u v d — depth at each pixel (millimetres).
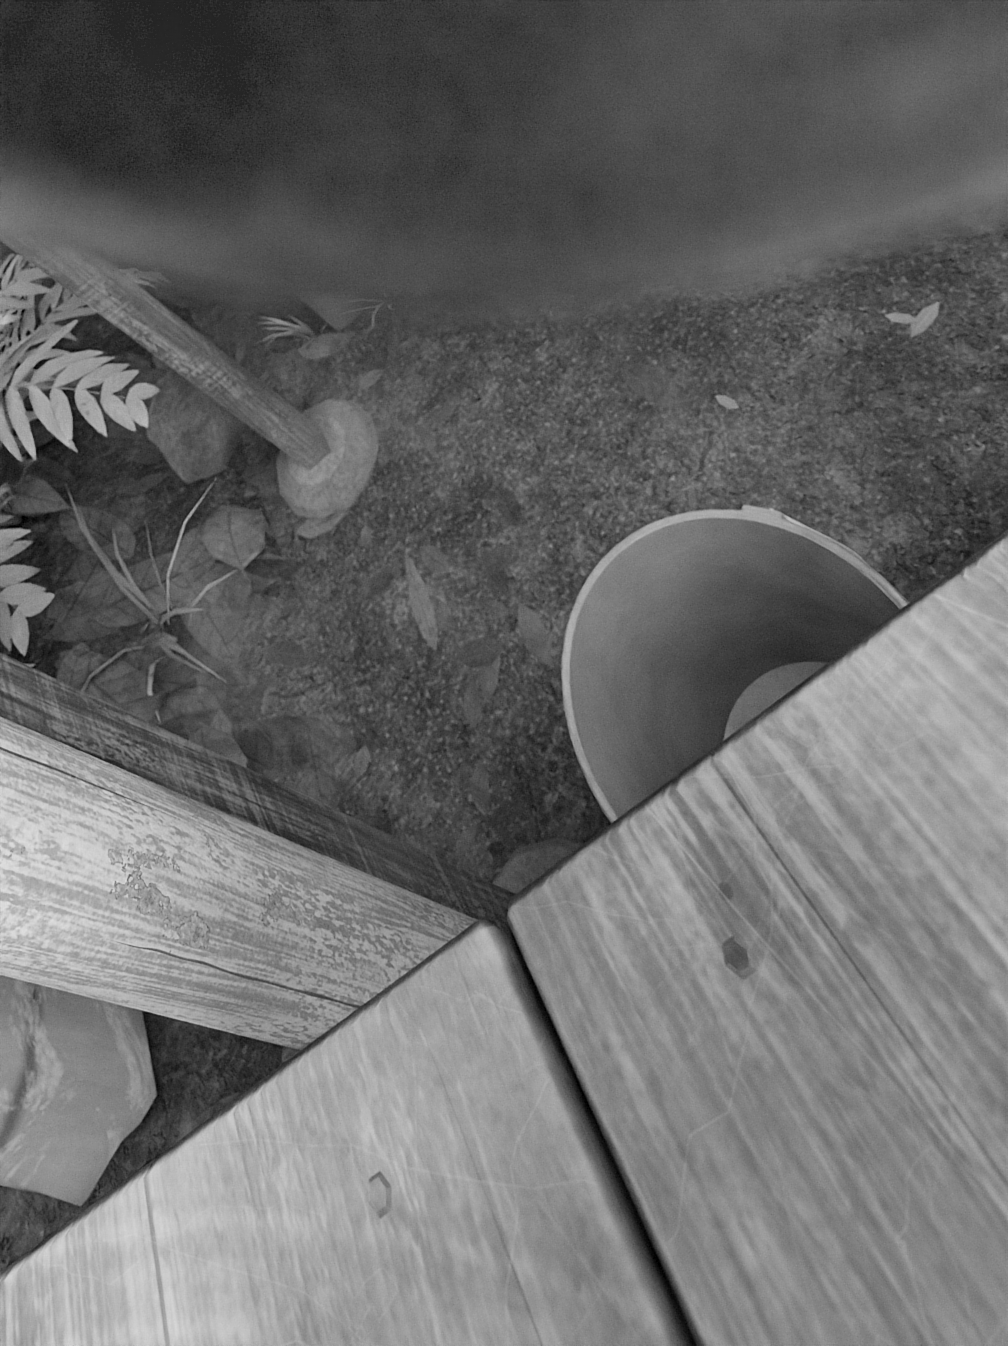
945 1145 158
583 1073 194
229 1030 436
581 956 205
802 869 191
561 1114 191
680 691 826
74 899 368
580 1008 200
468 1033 209
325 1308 196
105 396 1006
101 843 384
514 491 1138
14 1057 784
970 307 936
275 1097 226
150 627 1235
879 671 202
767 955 186
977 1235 151
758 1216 167
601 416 1123
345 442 1326
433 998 217
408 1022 218
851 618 750
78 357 1046
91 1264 230
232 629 1208
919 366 934
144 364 1683
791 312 1051
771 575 774
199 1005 410
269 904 437
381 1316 190
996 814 178
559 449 1133
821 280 1051
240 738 1090
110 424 1563
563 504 1087
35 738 402
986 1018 164
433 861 722
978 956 168
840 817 192
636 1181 179
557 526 1076
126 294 1130
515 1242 184
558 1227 181
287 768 1054
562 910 213
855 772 194
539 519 1095
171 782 550
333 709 1110
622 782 716
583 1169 184
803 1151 168
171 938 395
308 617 1219
